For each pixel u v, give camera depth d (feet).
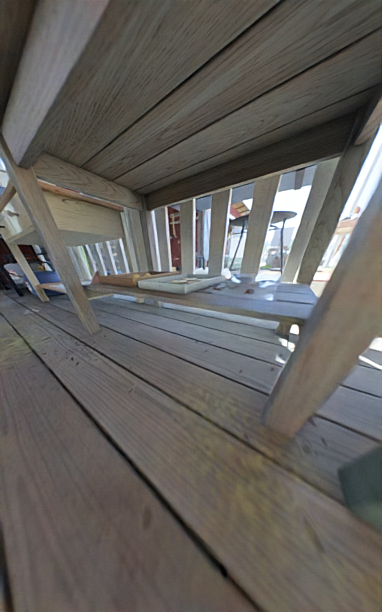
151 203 2.008
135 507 0.563
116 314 2.654
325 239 1.236
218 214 1.817
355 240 0.365
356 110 0.931
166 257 2.562
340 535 0.495
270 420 0.775
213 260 2.120
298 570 0.442
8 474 0.660
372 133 0.874
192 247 2.208
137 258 2.978
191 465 0.674
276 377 1.158
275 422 0.761
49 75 0.611
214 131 1.056
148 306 3.077
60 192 1.747
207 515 0.541
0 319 2.559
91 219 2.149
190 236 2.146
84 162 1.344
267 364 1.303
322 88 0.804
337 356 0.467
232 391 1.046
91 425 0.851
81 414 0.914
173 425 0.840
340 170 1.042
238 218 3.431
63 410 0.942
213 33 0.598
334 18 0.569
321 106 0.900
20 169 1.103
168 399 0.998
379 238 0.319
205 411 0.912
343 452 0.705
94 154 1.249
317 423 0.830
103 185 1.603
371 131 0.860
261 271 10.729
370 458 0.513
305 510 0.546
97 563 0.460
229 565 0.451
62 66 0.564
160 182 1.720
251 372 1.216
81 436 0.798
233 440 0.763
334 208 1.134
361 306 0.384
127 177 1.600
